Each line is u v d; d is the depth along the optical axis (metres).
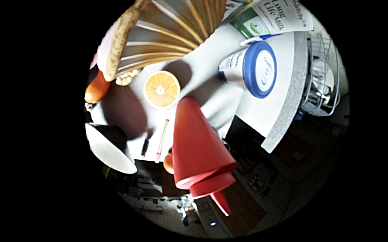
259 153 2.045
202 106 0.186
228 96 0.211
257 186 0.889
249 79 0.077
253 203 0.501
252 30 0.110
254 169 1.406
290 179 0.768
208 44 0.127
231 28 0.124
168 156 0.161
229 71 0.115
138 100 0.102
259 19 0.068
